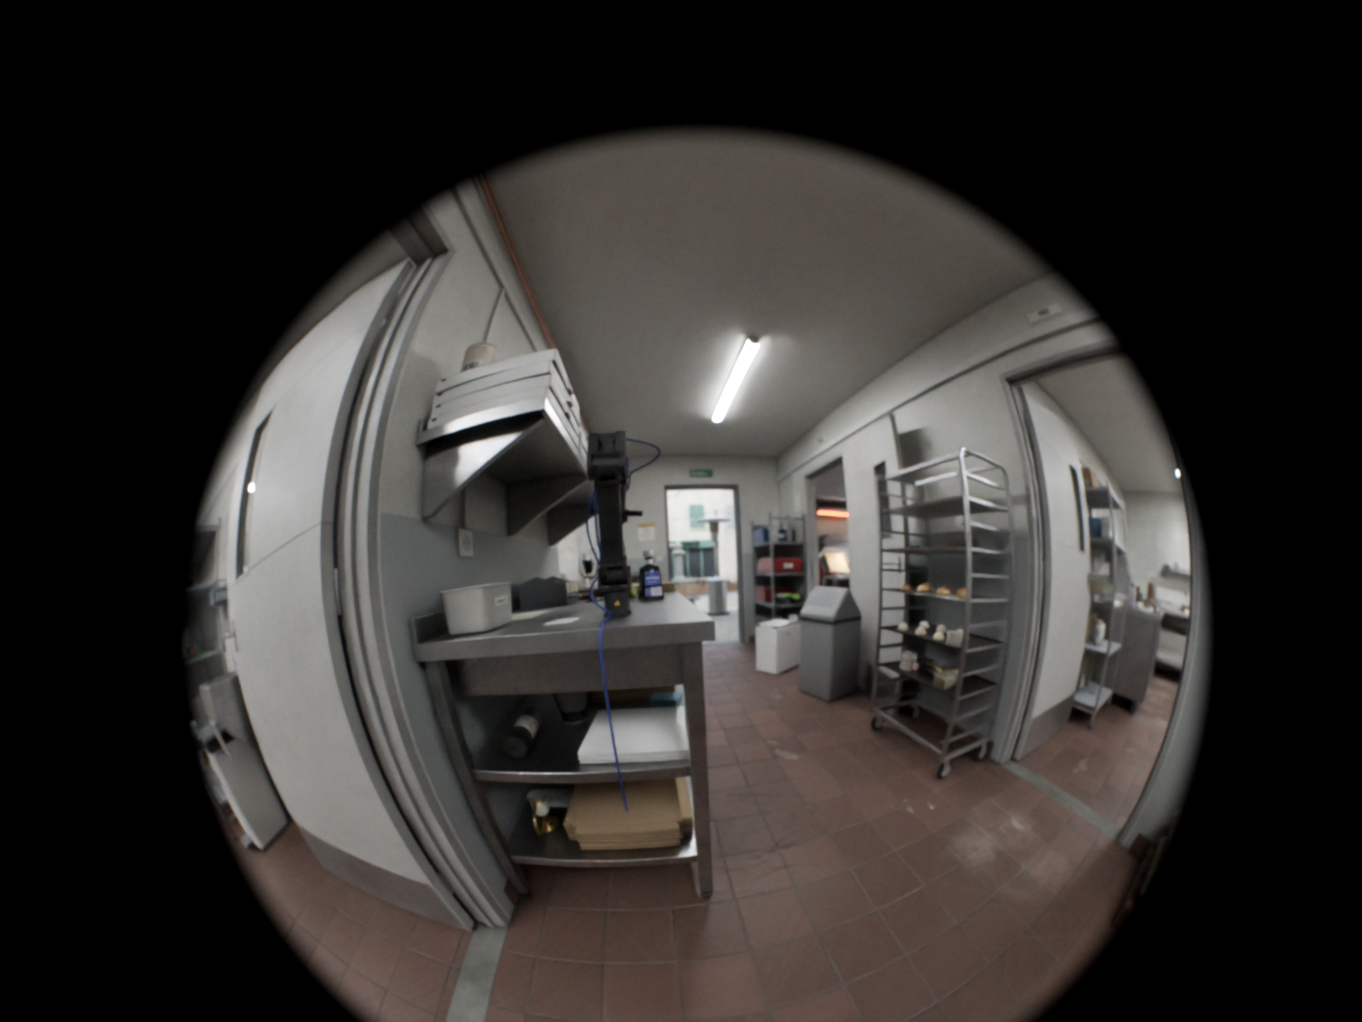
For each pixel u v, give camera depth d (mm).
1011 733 1128
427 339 380
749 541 4148
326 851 438
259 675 315
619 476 652
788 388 2124
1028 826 713
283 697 351
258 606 289
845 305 1027
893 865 830
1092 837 425
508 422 570
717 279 945
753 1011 417
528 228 402
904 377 1465
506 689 702
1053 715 1146
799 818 1184
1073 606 1016
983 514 1229
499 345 752
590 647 623
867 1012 333
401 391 379
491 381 510
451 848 545
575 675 719
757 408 2537
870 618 2295
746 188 329
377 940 331
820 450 2795
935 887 670
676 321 1304
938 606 1699
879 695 2157
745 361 1693
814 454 2927
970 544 984
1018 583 1077
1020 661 1094
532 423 581
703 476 3903
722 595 7119
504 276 553
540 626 695
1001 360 710
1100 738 913
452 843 554
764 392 2223
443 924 542
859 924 636
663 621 662
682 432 3094
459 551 770
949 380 1121
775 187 303
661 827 838
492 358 541
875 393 1816
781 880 879
